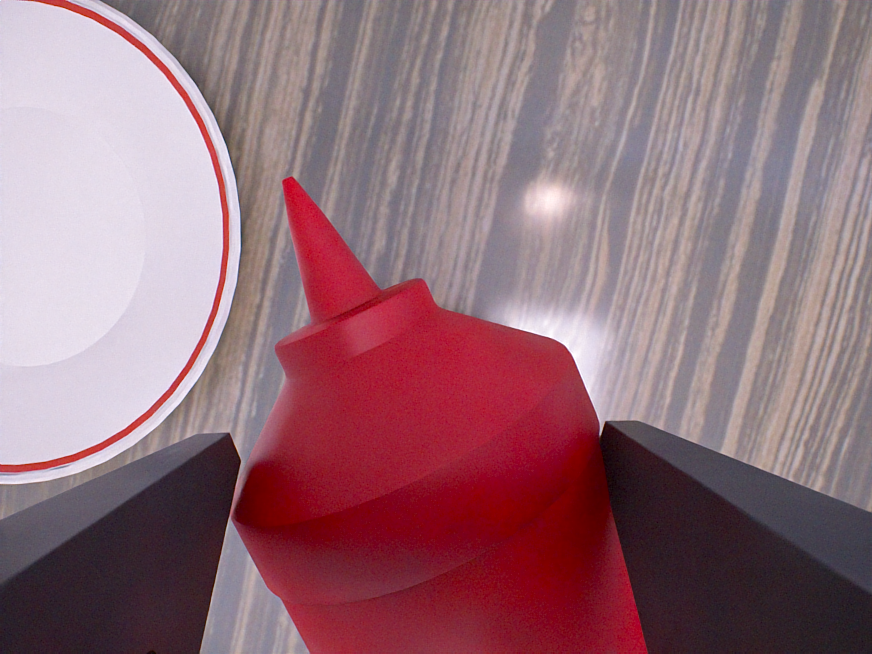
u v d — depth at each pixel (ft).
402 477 0.317
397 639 0.336
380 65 0.821
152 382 0.791
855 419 0.829
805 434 0.831
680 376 0.831
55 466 0.786
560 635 0.344
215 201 0.772
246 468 0.407
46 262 0.827
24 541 0.209
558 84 0.817
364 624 0.340
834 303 0.822
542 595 0.340
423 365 0.366
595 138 0.819
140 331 0.811
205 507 0.343
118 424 0.789
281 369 0.843
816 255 0.820
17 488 0.859
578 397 0.385
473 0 0.814
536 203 0.825
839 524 0.205
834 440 0.831
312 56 0.822
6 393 0.821
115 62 0.776
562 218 0.825
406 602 0.329
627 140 0.818
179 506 0.307
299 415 0.374
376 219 0.830
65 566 0.207
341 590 0.332
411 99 0.822
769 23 0.807
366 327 0.378
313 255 0.409
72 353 0.832
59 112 0.817
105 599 0.232
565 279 0.829
